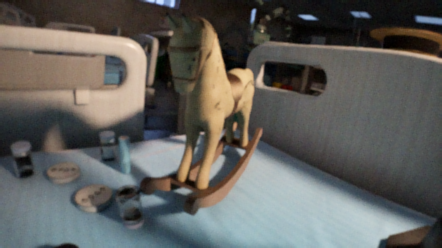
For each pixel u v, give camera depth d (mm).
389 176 396
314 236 243
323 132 503
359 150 443
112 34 2840
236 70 359
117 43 382
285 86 3263
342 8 5423
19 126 251
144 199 247
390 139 400
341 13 5966
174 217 232
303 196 336
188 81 204
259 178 372
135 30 4109
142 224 203
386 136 406
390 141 400
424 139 356
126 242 171
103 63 1062
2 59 628
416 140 366
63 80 893
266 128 623
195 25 191
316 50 518
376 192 411
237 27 6307
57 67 857
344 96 470
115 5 3639
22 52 701
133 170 304
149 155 365
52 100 297
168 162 360
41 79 797
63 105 315
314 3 5317
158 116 2177
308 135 530
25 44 244
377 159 416
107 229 177
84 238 153
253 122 659
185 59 192
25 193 168
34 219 144
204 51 216
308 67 819
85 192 207
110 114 396
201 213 253
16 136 248
